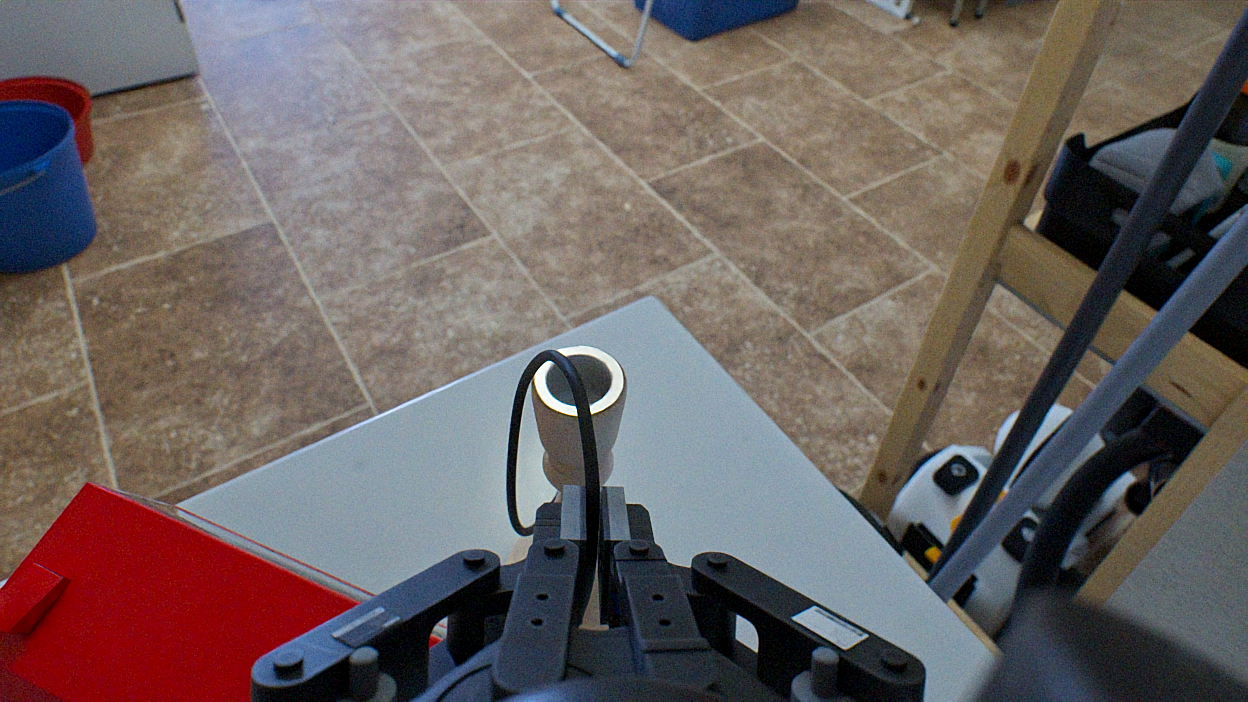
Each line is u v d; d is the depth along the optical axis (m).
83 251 1.754
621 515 0.219
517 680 0.135
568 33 2.676
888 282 1.850
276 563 0.318
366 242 1.836
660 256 1.866
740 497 0.440
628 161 2.144
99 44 2.130
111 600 0.302
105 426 1.427
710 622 0.188
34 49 2.053
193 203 1.899
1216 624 0.312
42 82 2.028
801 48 2.705
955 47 2.787
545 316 1.698
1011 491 0.722
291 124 2.171
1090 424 0.654
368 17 2.668
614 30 2.714
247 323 1.629
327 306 1.679
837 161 2.209
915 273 1.879
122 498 0.325
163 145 2.062
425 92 2.338
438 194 1.985
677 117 2.326
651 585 0.172
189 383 1.509
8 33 2.003
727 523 0.427
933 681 0.373
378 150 2.107
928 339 0.936
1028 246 0.803
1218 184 0.808
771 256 1.891
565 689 0.107
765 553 0.416
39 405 1.451
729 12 2.756
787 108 2.404
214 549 0.312
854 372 1.637
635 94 2.408
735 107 2.389
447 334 1.642
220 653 0.290
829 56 2.674
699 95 2.428
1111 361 0.785
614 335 0.523
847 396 1.589
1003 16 3.009
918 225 2.018
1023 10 3.063
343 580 0.362
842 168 2.185
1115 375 0.631
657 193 2.046
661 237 1.917
